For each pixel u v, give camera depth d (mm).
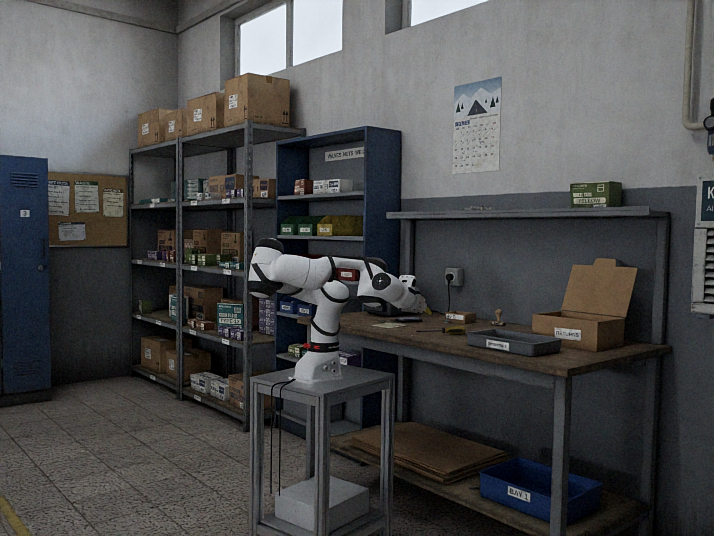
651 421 2502
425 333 2703
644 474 2529
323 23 4420
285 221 4160
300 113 4388
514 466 2735
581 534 2262
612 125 2674
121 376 5669
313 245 4282
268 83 4222
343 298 2454
